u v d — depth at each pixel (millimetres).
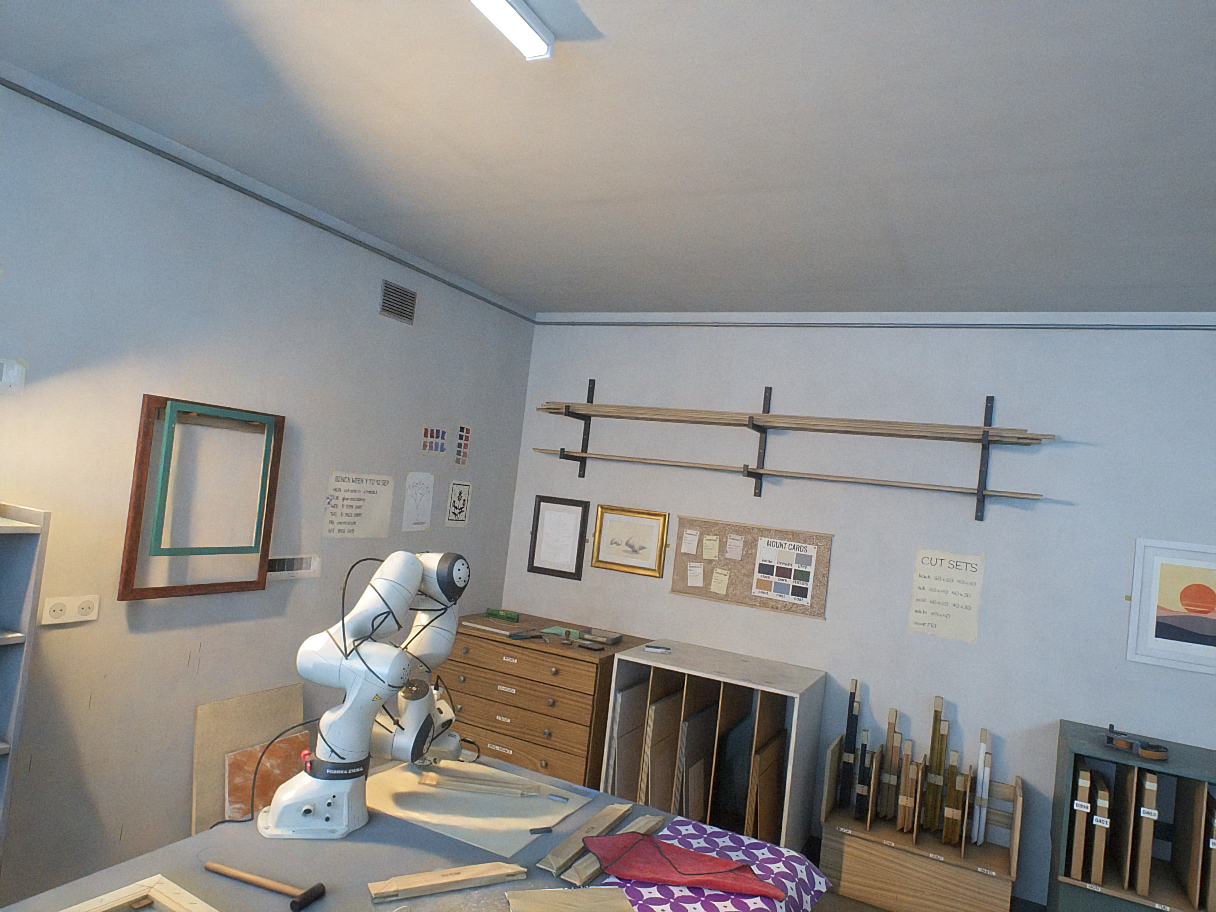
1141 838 2866
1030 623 3496
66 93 2383
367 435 3626
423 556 1954
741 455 4156
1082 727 3295
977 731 3552
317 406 3349
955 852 3338
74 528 2507
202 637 2949
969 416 3679
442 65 1991
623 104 2087
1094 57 1657
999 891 3207
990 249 2857
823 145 2193
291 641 3328
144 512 2708
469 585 4430
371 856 1555
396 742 1793
